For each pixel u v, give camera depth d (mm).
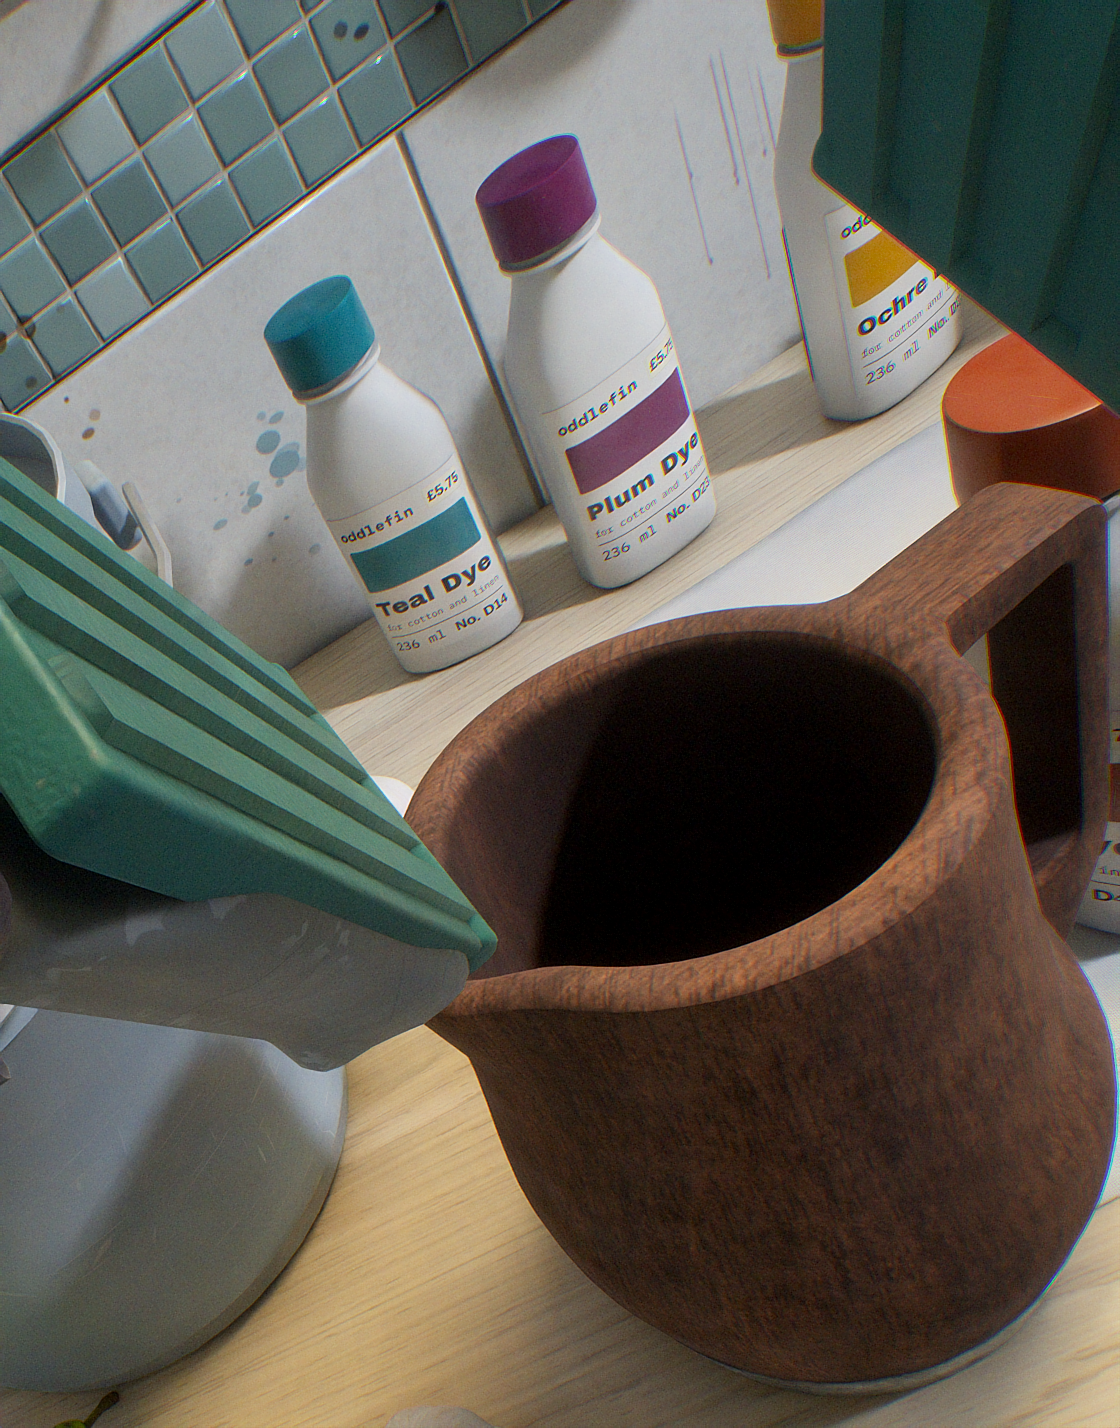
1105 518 234
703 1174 240
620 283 465
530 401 491
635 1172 249
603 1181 258
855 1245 246
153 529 331
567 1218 284
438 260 537
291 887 50
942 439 495
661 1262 268
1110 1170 318
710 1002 204
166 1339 420
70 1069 327
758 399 573
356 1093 465
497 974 279
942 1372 302
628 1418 347
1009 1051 230
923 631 229
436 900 67
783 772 283
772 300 571
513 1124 270
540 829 291
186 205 508
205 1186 386
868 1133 227
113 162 493
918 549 242
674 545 536
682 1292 273
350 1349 405
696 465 519
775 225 550
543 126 510
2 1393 473
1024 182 55
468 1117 432
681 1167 241
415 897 65
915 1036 215
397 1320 402
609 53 497
